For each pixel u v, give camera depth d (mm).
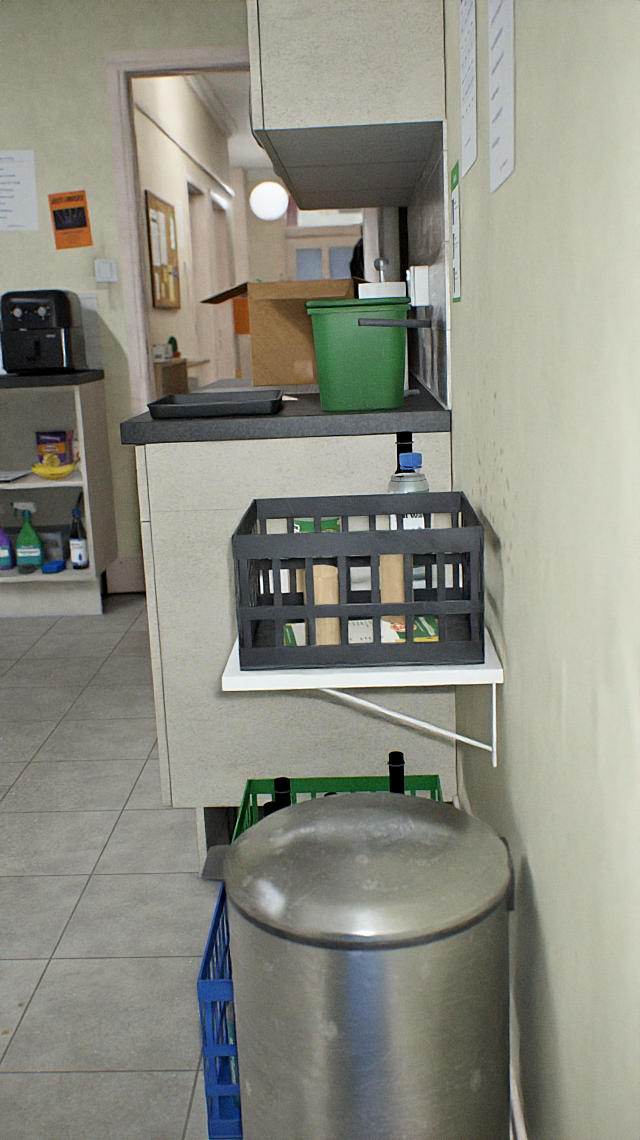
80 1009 1819
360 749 2165
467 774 1928
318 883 1076
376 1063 1057
